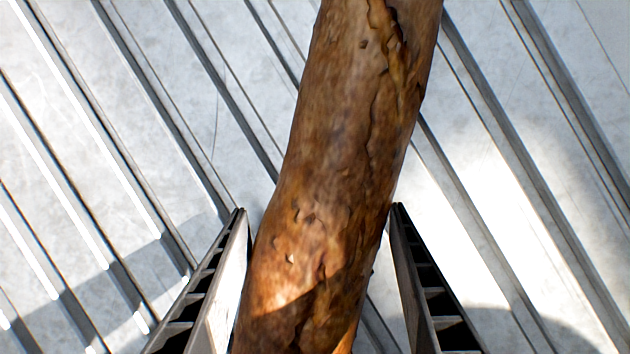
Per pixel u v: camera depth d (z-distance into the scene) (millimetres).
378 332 210
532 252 189
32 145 204
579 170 185
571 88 184
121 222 203
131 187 203
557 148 185
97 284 206
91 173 202
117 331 208
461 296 193
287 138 193
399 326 197
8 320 215
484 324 194
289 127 192
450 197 202
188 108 195
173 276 203
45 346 211
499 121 193
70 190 212
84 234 205
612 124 182
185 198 199
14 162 204
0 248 209
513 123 185
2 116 202
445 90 186
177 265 203
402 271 143
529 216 188
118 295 206
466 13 182
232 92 205
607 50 179
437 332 113
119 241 204
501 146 198
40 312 210
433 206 191
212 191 206
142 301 216
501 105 185
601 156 192
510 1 192
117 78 196
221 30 191
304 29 188
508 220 189
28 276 209
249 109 205
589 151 195
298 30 188
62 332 210
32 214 206
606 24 178
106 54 196
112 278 206
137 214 202
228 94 203
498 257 198
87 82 198
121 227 203
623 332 195
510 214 189
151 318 215
